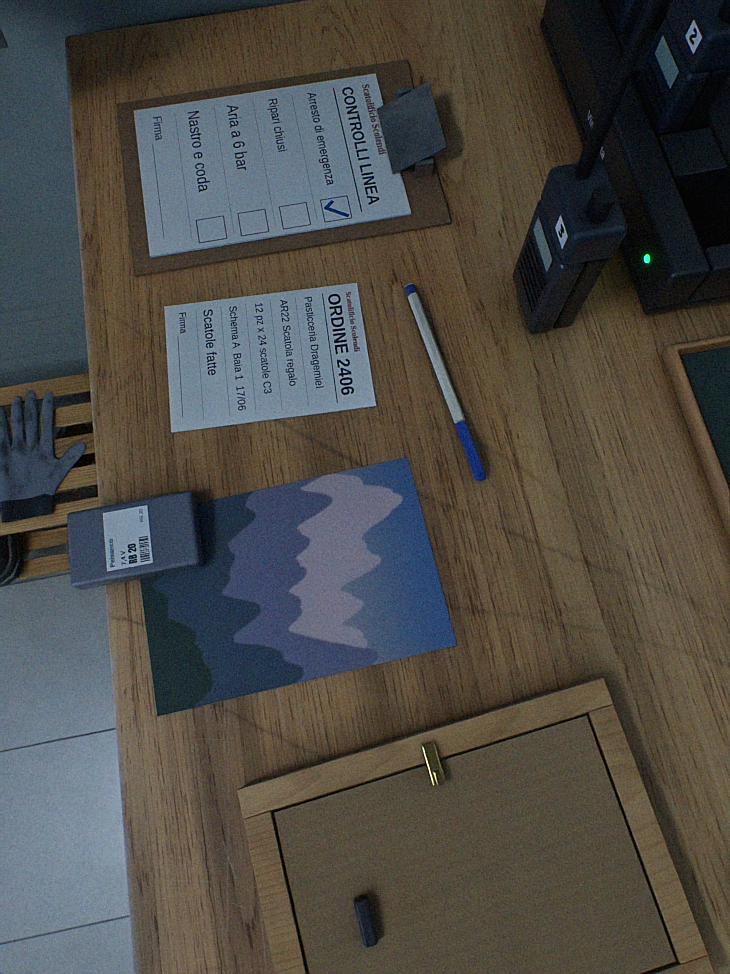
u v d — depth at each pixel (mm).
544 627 434
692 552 448
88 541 436
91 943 1198
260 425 478
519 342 497
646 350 494
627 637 432
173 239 520
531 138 554
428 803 389
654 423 477
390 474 465
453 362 492
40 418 1075
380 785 392
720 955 379
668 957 365
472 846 382
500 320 502
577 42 520
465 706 420
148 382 489
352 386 485
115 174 545
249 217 526
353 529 454
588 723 401
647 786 405
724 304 505
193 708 420
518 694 422
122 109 562
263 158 543
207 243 519
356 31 590
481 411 480
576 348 495
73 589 1390
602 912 371
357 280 514
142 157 544
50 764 1289
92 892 1223
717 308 504
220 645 431
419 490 463
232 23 594
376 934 365
